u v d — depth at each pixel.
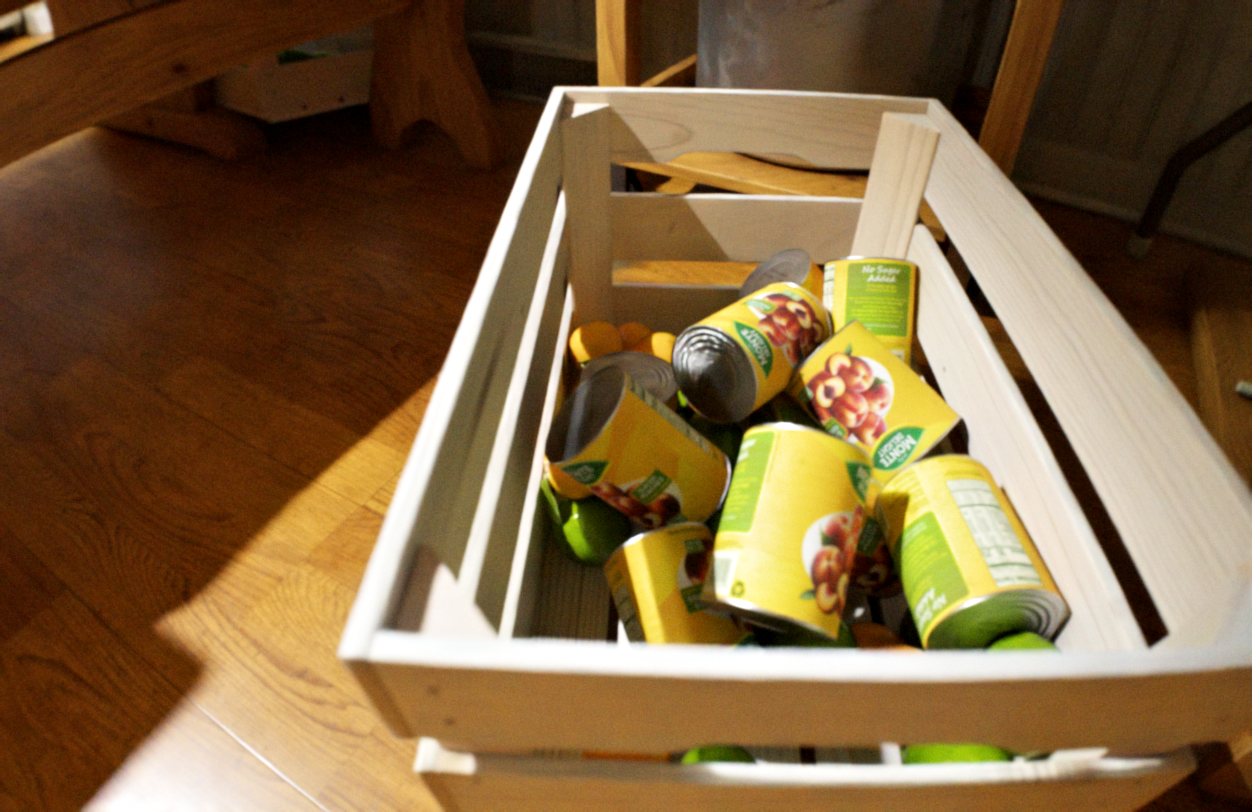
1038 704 0.199
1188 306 0.796
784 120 0.561
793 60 0.691
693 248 0.647
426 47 0.986
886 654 0.193
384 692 0.208
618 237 0.642
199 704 0.448
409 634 0.210
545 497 0.490
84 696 0.446
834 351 0.475
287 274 0.858
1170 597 0.266
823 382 0.478
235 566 0.534
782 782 0.253
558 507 0.506
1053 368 0.365
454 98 1.020
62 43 0.578
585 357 0.610
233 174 1.098
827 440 0.365
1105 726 0.212
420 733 0.230
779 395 0.549
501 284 0.351
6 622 0.485
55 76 0.584
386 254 0.891
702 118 0.564
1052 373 0.366
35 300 0.830
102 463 0.615
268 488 0.595
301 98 1.041
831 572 0.348
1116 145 0.934
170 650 0.477
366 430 0.649
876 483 0.465
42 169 1.171
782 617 0.334
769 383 0.470
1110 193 0.971
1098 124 0.930
